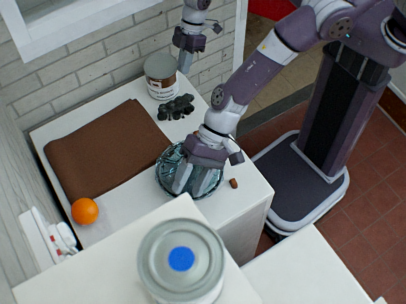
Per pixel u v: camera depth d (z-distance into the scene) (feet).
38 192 3.407
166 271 1.147
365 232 6.802
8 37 3.603
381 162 7.464
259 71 2.740
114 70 4.722
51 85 4.347
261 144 7.670
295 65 8.613
